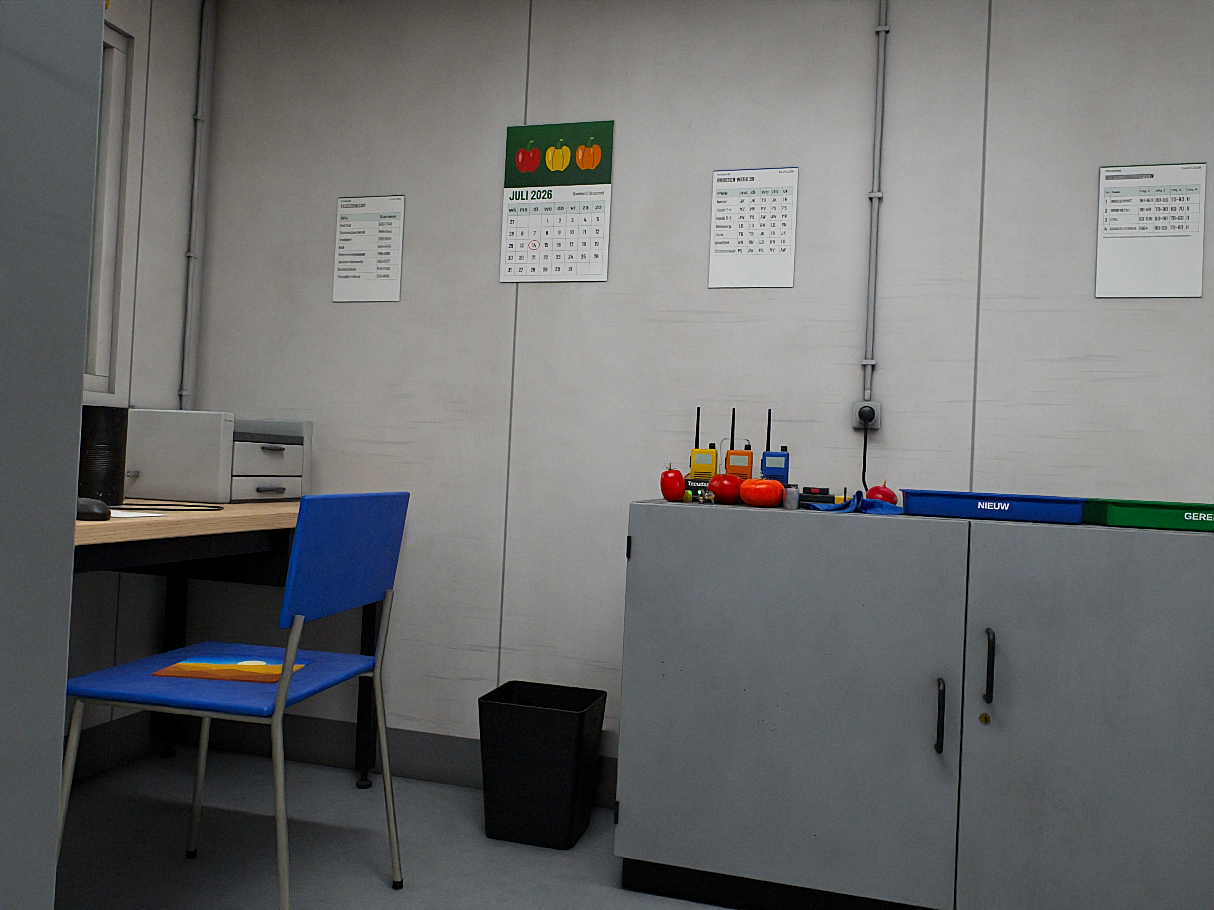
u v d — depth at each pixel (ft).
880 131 7.064
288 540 6.424
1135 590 5.211
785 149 7.312
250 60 8.705
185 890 5.808
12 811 0.941
